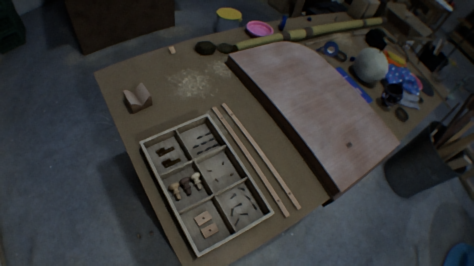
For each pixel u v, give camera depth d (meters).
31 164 1.677
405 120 0.714
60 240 1.432
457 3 2.573
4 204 1.536
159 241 1.435
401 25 1.711
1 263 1.256
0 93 2.047
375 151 0.611
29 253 1.389
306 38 0.928
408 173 1.342
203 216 0.575
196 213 0.586
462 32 2.774
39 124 1.842
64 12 2.699
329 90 0.716
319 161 0.598
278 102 0.685
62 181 1.613
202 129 0.692
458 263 1.196
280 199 0.604
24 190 1.584
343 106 0.686
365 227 1.425
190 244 0.530
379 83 0.819
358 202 1.509
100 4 1.822
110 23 2.041
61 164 1.672
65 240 1.433
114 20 2.033
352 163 0.593
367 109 0.685
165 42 2.265
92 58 2.188
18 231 1.451
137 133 0.697
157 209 0.598
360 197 1.525
